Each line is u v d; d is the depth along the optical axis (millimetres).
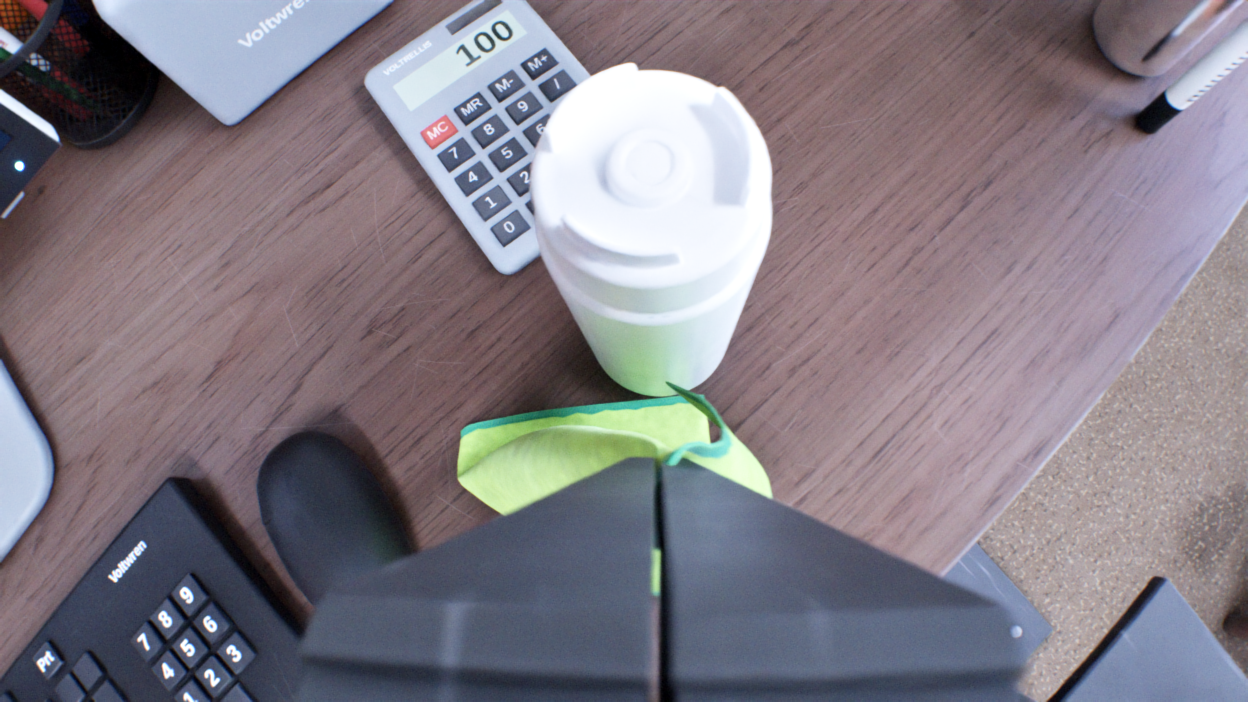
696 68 367
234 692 303
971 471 318
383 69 358
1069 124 348
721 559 62
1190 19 289
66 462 350
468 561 60
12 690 306
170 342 358
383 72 358
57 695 306
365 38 386
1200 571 964
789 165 353
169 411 351
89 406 355
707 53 368
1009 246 337
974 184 345
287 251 363
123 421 352
